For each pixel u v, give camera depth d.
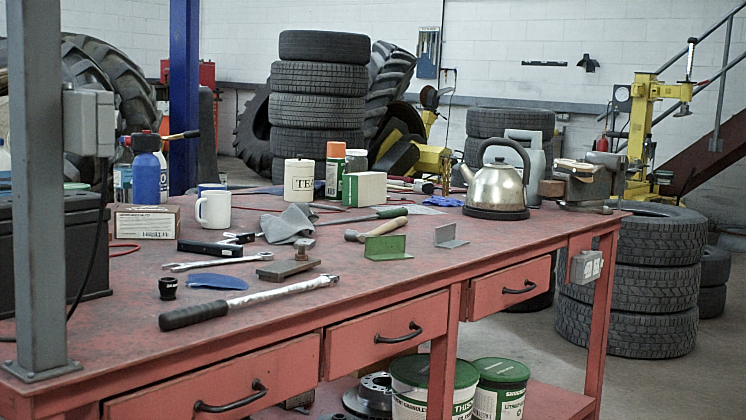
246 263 1.736
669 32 7.595
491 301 2.024
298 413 2.569
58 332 1.063
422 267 1.780
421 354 2.437
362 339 1.596
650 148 6.762
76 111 1.002
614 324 3.827
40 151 1.006
